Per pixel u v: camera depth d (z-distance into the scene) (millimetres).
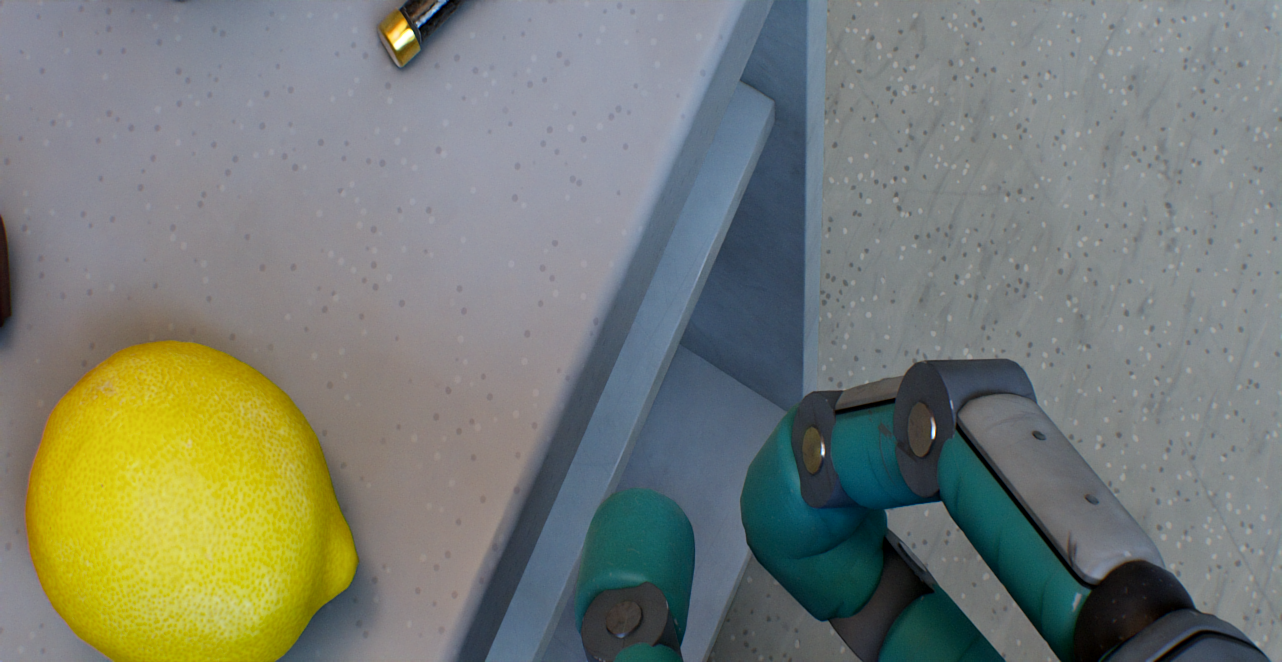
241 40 582
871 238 1506
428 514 549
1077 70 1524
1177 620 337
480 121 572
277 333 563
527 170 568
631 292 575
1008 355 1481
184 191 573
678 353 1352
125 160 576
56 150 578
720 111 596
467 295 561
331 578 519
